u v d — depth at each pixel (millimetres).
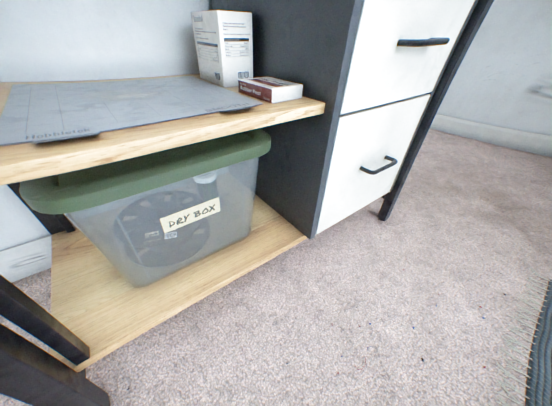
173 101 368
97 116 299
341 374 459
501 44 1282
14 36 429
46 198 270
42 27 441
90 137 249
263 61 474
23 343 274
